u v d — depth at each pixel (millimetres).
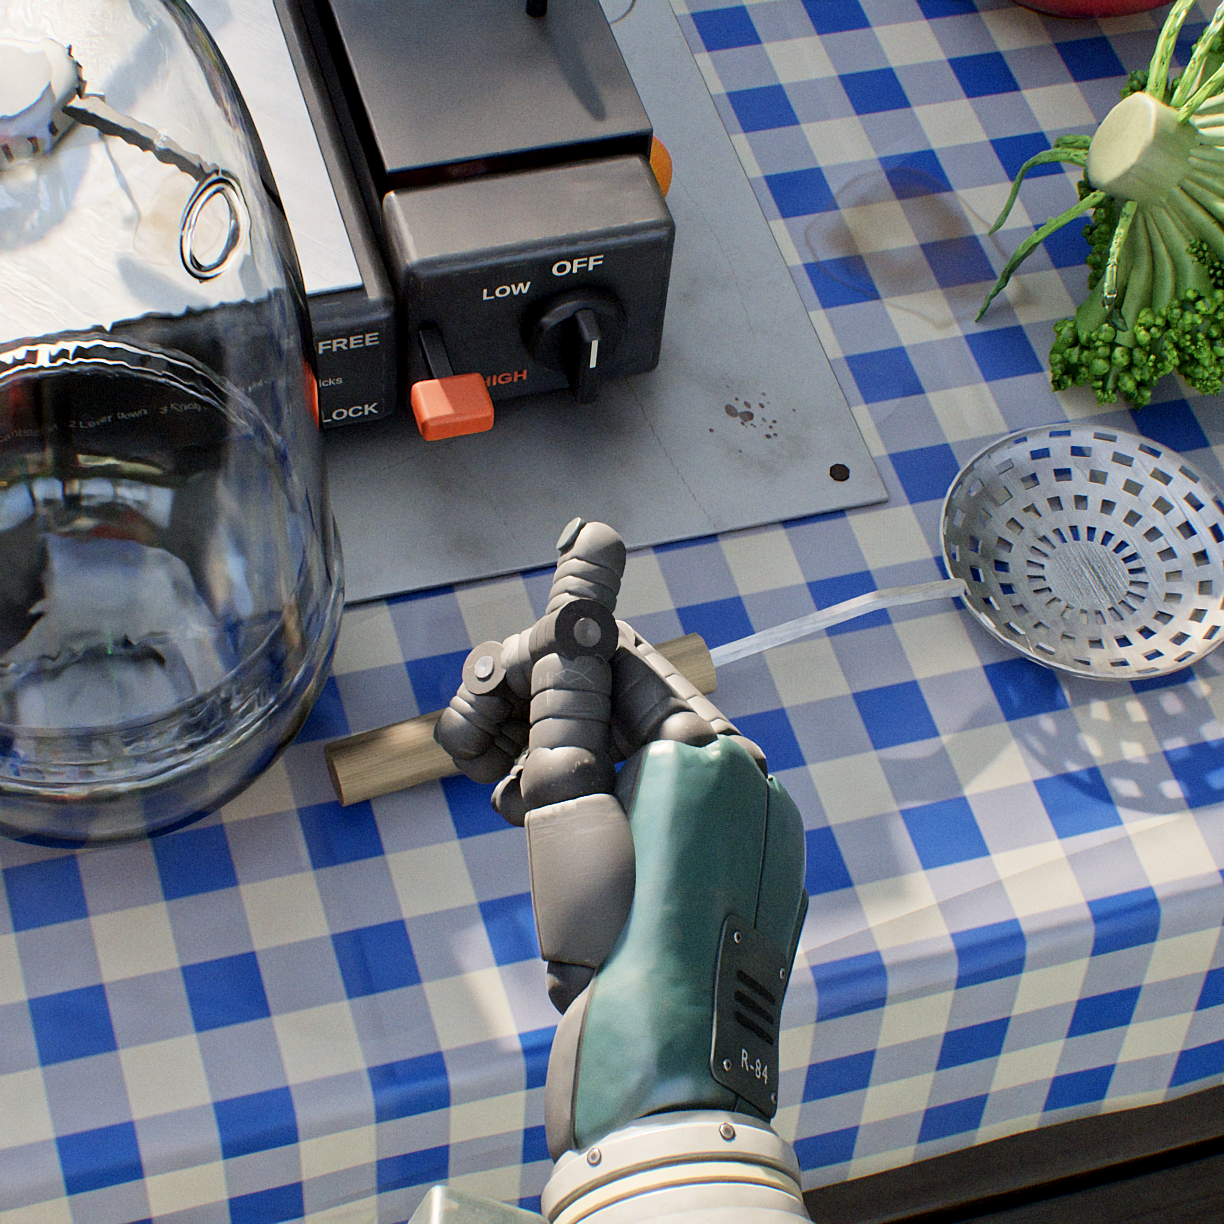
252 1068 870
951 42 1176
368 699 956
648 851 630
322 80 1025
